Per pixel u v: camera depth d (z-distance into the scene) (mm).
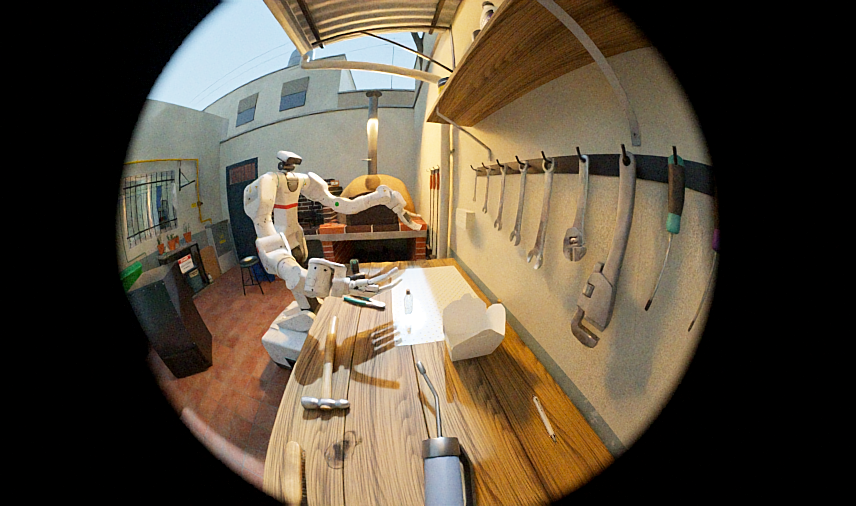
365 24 572
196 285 1216
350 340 424
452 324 449
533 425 156
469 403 247
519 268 476
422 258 1870
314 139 2279
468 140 762
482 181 679
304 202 2391
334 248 1744
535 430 143
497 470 84
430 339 443
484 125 601
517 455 103
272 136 2097
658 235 94
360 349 397
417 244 1821
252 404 450
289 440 108
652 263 103
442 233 1093
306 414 184
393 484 75
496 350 382
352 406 234
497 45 187
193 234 1391
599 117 168
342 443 145
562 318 295
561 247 320
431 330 478
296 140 2219
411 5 459
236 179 3394
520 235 429
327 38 565
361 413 221
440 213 1071
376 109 1589
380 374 326
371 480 78
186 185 1039
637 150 112
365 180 1764
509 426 173
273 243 547
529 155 398
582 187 228
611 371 123
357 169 2530
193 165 1222
